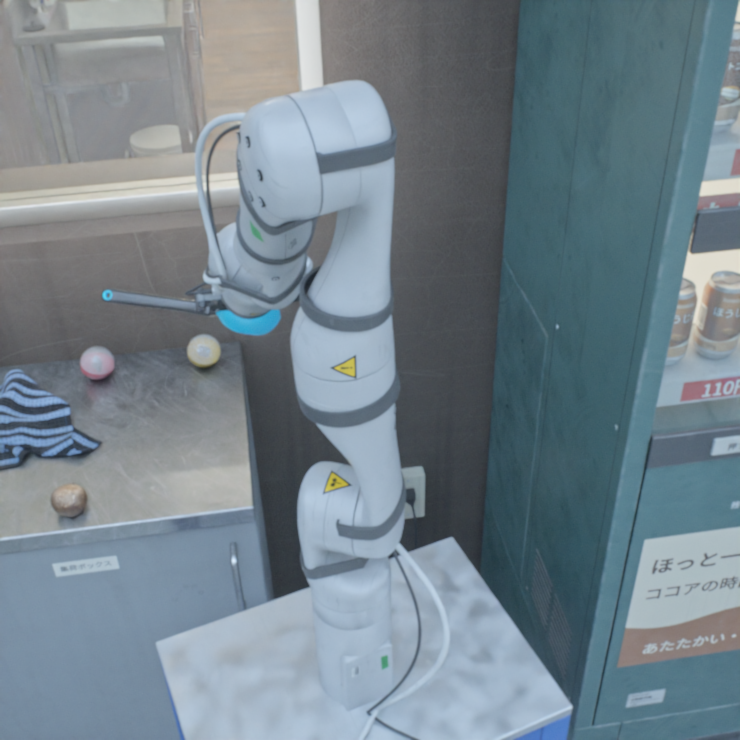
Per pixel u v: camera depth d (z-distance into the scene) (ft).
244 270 3.165
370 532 3.014
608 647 4.452
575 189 3.900
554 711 3.597
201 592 4.591
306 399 2.719
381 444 2.833
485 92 4.738
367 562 3.352
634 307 3.428
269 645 3.887
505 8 4.503
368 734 3.541
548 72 4.069
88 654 4.734
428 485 6.319
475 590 4.092
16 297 5.016
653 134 3.109
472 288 5.430
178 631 4.735
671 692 4.746
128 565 4.404
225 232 3.178
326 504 3.078
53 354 5.261
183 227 4.923
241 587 4.438
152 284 5.095
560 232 4.150
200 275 5.107
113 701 4.987
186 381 5.075
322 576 3.232
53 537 4.192
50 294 5.036
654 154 3.119
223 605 4.671
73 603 4.499
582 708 4.708
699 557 4.131
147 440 4.679
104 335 5.239
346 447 2.791
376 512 2.978
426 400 5.876
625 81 3.283
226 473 4.462
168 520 4.238
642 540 4.006
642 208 3.261
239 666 3.807
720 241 3.132
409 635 3.907
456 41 4.561
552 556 4.849
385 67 4.583
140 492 4.372
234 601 4.666
